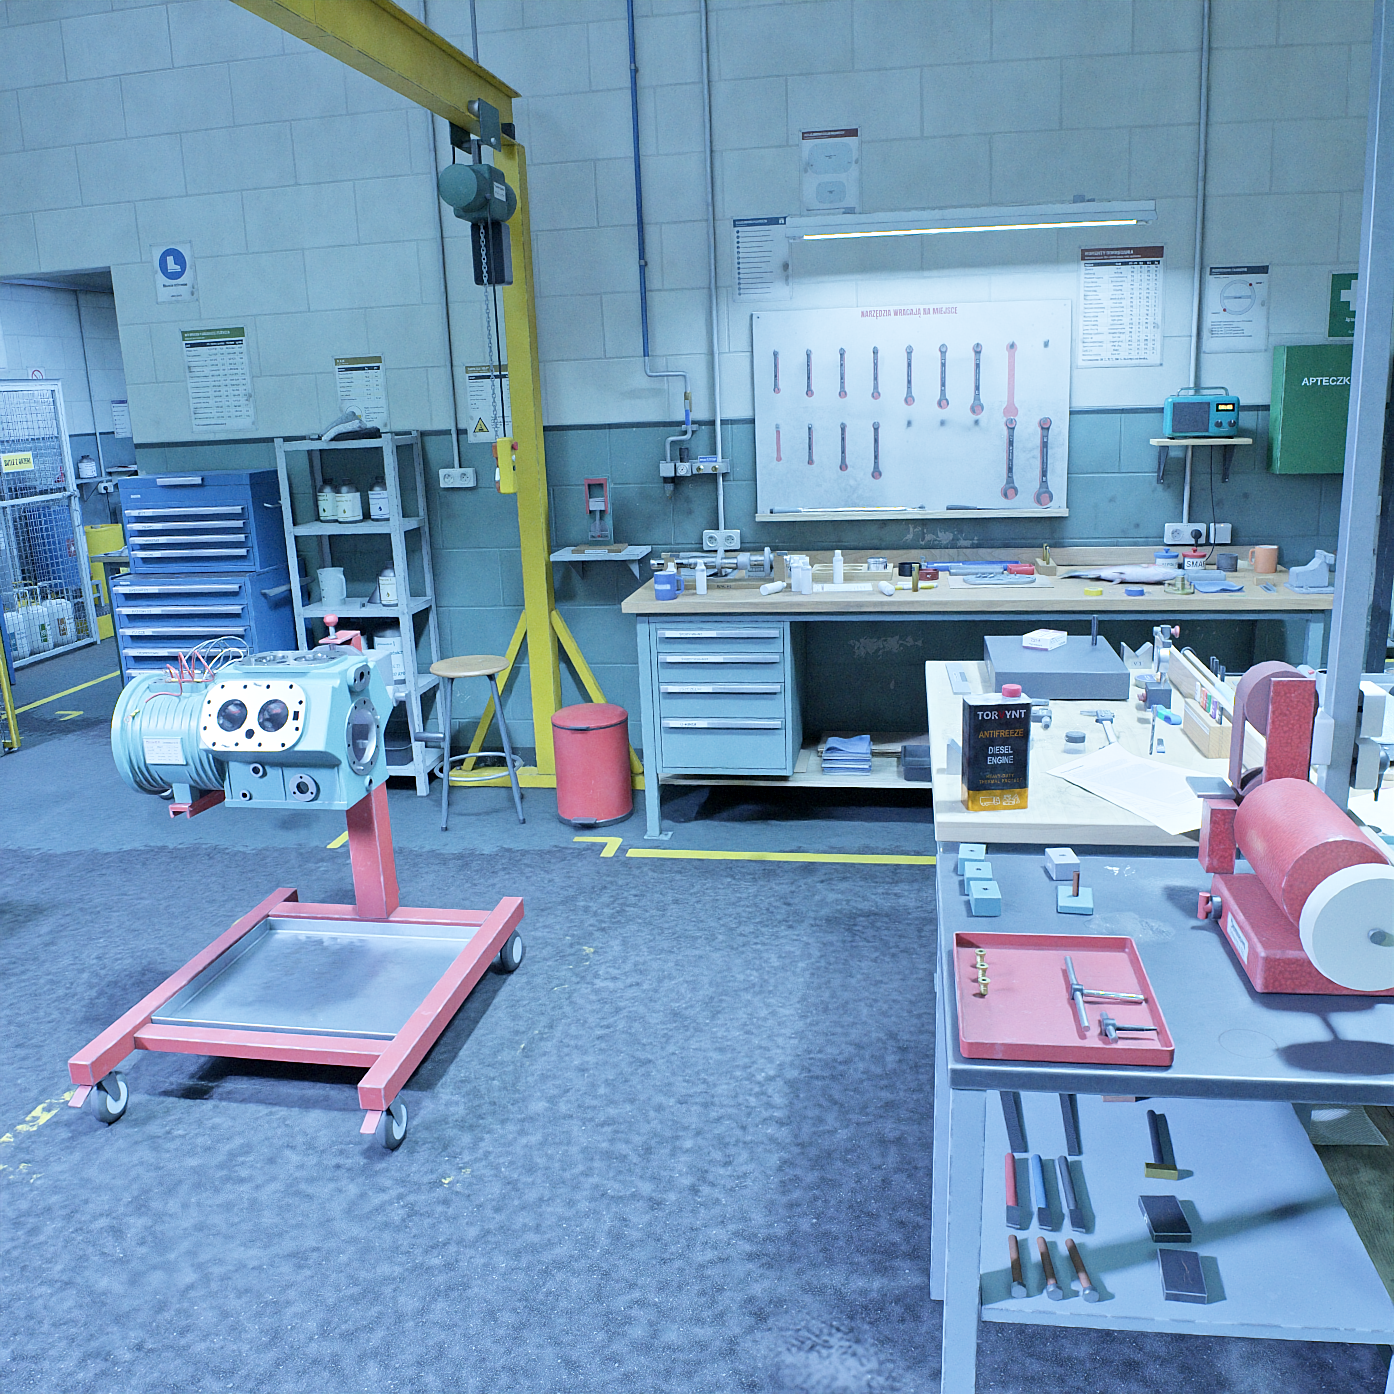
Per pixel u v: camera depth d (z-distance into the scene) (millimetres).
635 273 4662
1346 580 1776
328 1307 2185
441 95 3826
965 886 1820
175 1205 2482
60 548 8698
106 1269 2292
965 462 4623
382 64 3293
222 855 4457
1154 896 1784
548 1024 3177
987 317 4475
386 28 3406
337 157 4734
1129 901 1771
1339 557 1794
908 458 4654
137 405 5142
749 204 4529
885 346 4563
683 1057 2995
